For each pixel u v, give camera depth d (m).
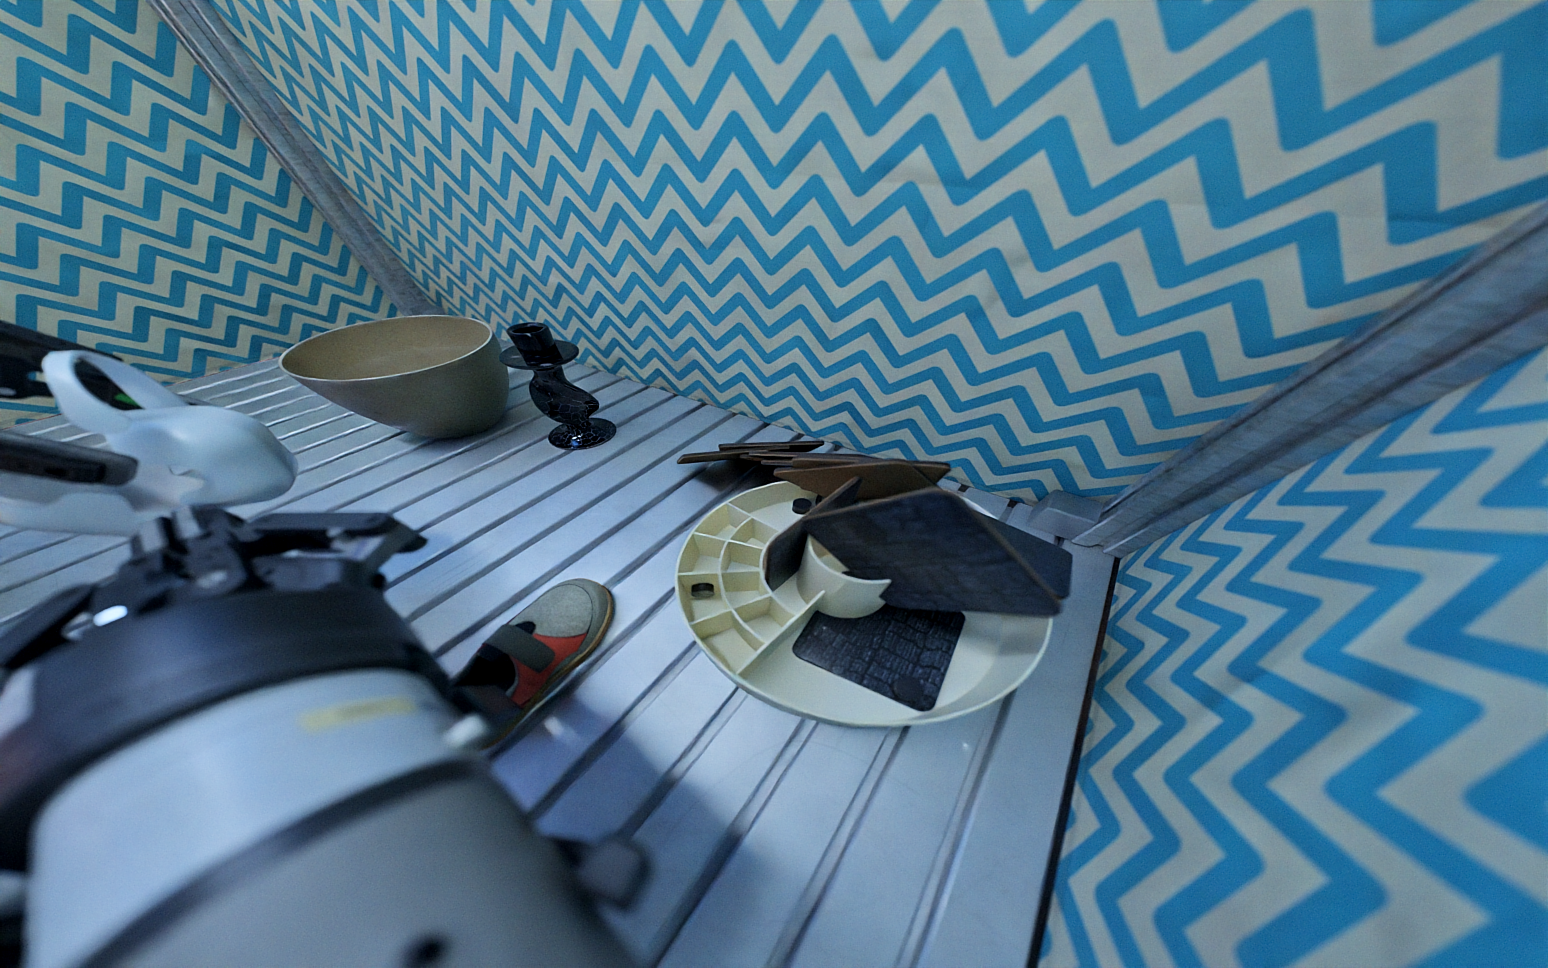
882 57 0.212
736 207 0.310
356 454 0.443
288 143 0.492
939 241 0.263
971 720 0.255
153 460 0.194
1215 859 0.149
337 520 0.162
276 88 0.460
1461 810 0.107
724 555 0.289
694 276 0.379
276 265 0.561
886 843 0.212
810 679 0.258
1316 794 0.135
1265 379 0.237
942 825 0.217
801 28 0.218
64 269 0.447
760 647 0.248
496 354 0.412
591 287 0.460
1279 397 0.230
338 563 0.144
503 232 0.461
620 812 0.220
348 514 0.164
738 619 0.241
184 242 0.496
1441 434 0.175
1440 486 0.162
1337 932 0.113
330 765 0.082
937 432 0.381
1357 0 0.145
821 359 0.381
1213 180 0.191
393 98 0.389
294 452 0.446
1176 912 0.149
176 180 0.469
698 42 0.244
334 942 0.060
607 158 0.330
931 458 0.410
